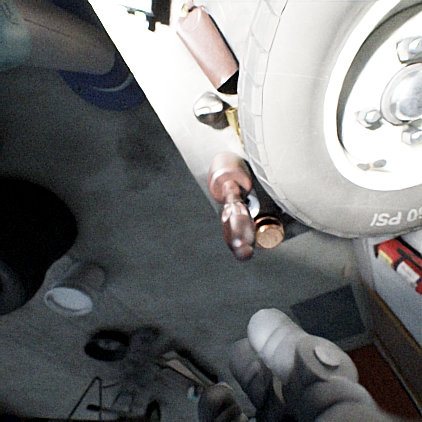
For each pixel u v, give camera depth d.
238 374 0.071
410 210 0.305
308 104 0.229
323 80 0.227
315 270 1.871
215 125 0.415
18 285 1.034
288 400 0.053
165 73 0.368
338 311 2.188
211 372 2.677
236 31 0.345
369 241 1.443
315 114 0.242
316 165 0.264
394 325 1.707
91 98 1.081
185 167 1.337
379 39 0.234
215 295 1.956
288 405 0.053
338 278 1.942
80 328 2.082
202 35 0.324
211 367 2.614
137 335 2.061
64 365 2.391
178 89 0.381
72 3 0.904
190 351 2.404
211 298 1.974
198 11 0.312
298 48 0.201
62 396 2.756
